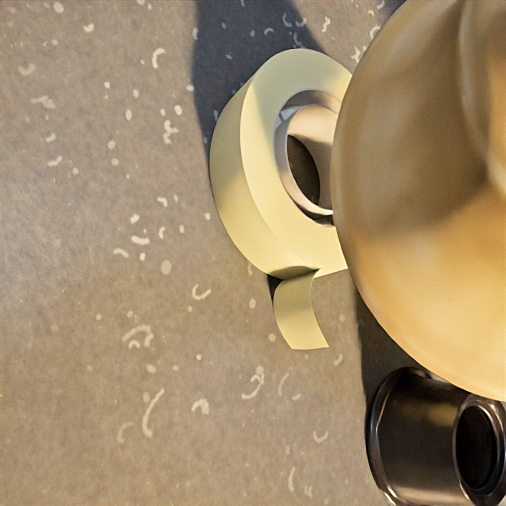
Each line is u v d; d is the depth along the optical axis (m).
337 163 0.108
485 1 0.057
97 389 0.118
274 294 0.147
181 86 0.141
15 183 0.115
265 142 0.130
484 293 0.082
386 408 0.158
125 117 0.131
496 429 0.151
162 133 0.136
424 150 0.078
